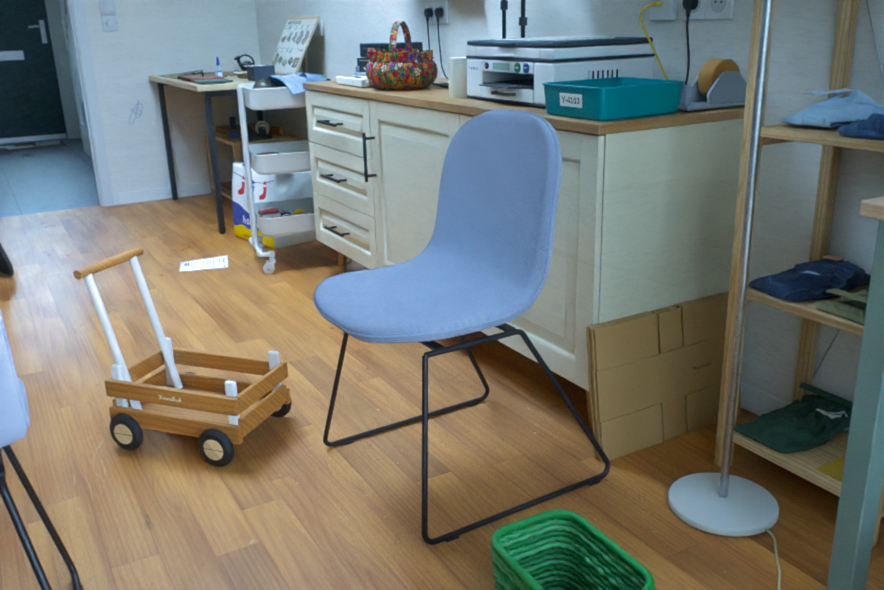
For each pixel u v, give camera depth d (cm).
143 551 172.4
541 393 239.0
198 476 200.3
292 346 278.8
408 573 163.2
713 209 208.3
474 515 181.5
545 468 199.5
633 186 193.0
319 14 432.6
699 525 173.4
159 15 491.6
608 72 217.8
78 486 197.5
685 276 209.6
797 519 176.9
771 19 149.8
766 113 204.2
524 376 250.6
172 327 299.4
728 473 178.5
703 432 214.4
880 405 132.9
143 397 208.6
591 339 195.9
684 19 220.1
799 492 186.7
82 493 194.5
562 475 196.3
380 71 277.4
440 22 327.4
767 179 207.5
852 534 141.4
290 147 379.3
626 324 199.4
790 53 195.4
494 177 190.0
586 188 191.0
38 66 783.6
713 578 159.3
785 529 173.6
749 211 160.4
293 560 168.1
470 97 244.8
